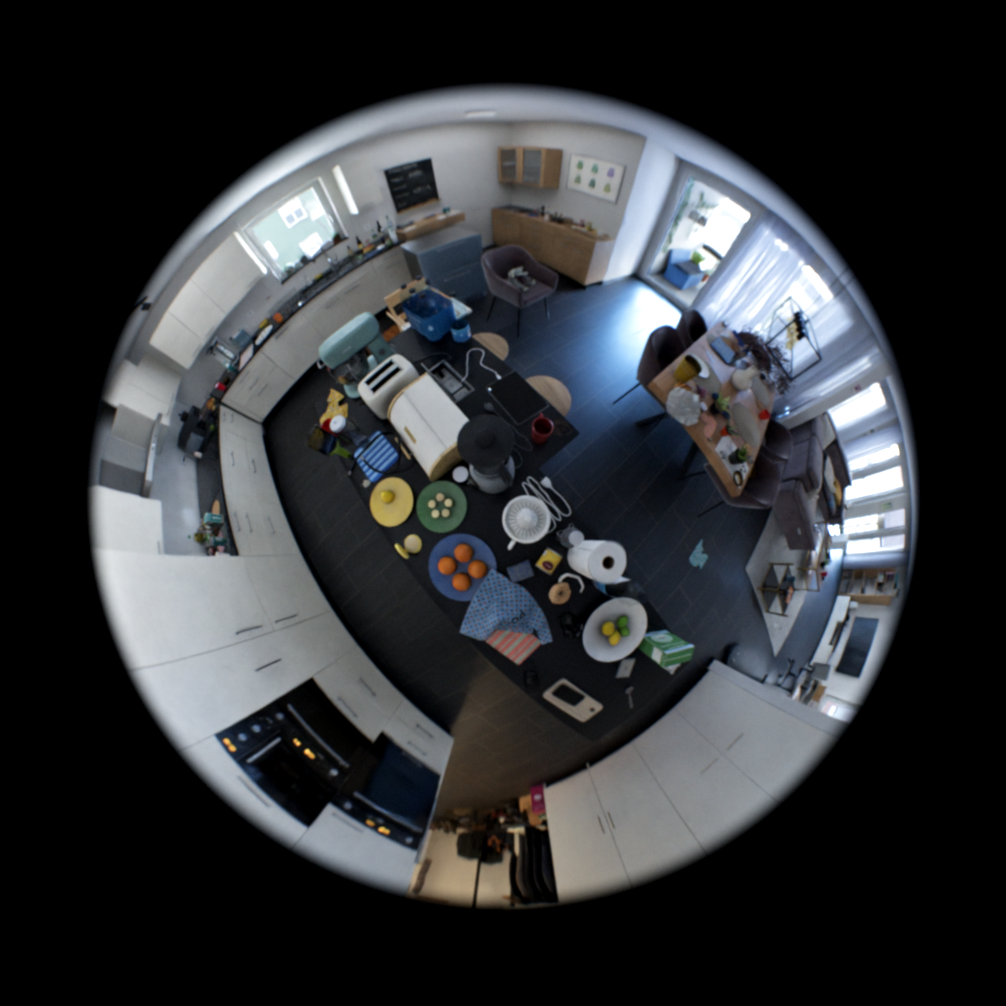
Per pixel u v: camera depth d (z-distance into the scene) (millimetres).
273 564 1264
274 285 1070
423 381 871
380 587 1765
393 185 840
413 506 958
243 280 621
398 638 1691
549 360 2072
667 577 1728
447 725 1530
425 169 777
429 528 928
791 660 1305
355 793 369
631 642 807
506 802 1222
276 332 1317
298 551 1646
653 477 1872
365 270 1498
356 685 1178
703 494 1836
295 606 1228
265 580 1095
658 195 790
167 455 647
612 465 1894
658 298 2311
